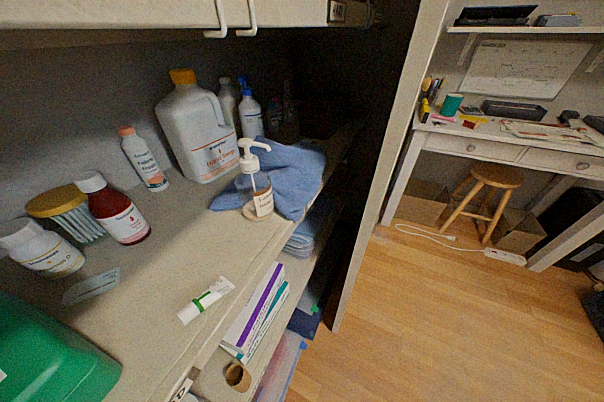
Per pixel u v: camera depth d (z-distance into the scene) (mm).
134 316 284
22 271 337
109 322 278
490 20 934
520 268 1236
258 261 350
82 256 346
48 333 193
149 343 260
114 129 449
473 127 943
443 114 1095
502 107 1056
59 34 334
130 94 457
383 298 1101
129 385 229
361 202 1360
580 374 859
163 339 263
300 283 712
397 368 876
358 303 1082
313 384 837
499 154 961
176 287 316
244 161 349
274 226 412
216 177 535
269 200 401
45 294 308
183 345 258
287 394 814
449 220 1385
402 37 792
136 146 424
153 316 284
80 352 191
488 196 1393
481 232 1452
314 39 920
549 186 1252
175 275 331
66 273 324
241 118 601
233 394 497
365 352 919
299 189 486
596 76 960
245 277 328
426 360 896
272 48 846
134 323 277
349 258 1292
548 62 991
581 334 971
